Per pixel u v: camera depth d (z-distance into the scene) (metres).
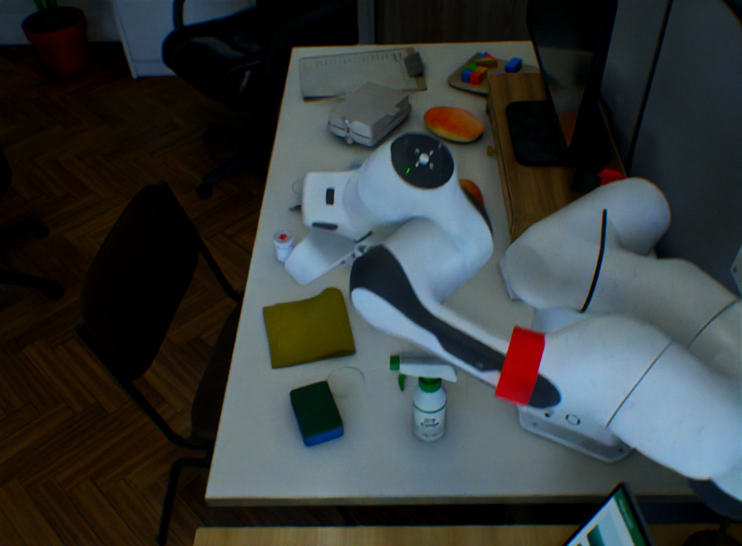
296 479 1.102
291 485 1.095
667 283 0.848
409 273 0.754
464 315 1.325
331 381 1.230
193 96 3.292
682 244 1.347
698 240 1.274
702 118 1.248
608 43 1.360
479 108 1.808
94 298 1.307
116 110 3.231
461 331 0.730
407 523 1.819
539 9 1.499
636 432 0.692
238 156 2.775
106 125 3.148
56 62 3.344
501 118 1.585
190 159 2.949
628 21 1.641
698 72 1.261
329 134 1.750
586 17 1.163
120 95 3.320
